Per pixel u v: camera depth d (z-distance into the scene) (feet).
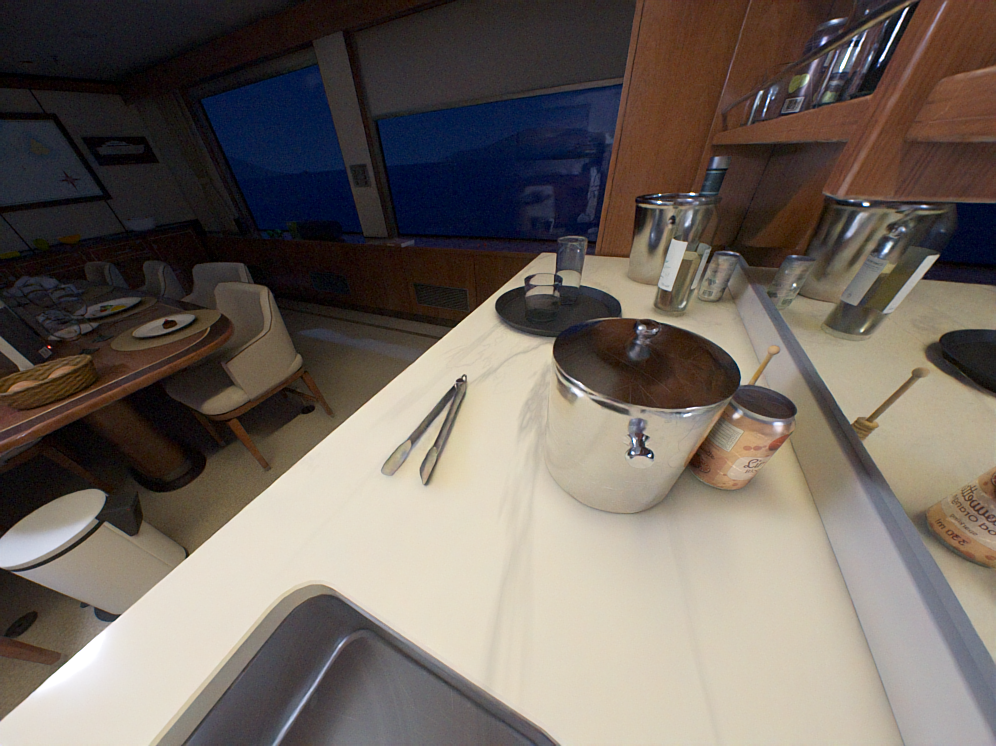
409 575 0.951
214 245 11.858
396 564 0.980
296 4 6.296
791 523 1.003
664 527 1.022
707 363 0.807
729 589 0.866
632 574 0.915
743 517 1.031
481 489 1.184
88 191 9.709
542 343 2.055
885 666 0.691
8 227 8.589
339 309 10.753
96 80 9.316
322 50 6.627
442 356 1.997
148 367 3.258
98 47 7.219
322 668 1.185
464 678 0.790
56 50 7.089
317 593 1.001
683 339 0.905
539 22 5.085
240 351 4.230
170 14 6.160
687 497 1.103
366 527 1.086
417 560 0.986
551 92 5.535
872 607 0.760
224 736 0.848
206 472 5.171
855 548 0.852
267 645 0.914
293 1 6.171
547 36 5.145
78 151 9.299
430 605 0.883
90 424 4.207
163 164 11.138
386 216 8.531
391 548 1.022
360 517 1.119
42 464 5.539
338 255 9.210
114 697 0.751
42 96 8.525
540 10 4.995
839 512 0.938
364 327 9.429
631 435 0.800
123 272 10.918
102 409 4.131
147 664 0.803
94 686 0.770
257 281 12.000
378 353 8.082
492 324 2.330
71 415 2.717
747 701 0.686
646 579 0.902
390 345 8.396
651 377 0.773
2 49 6.678
